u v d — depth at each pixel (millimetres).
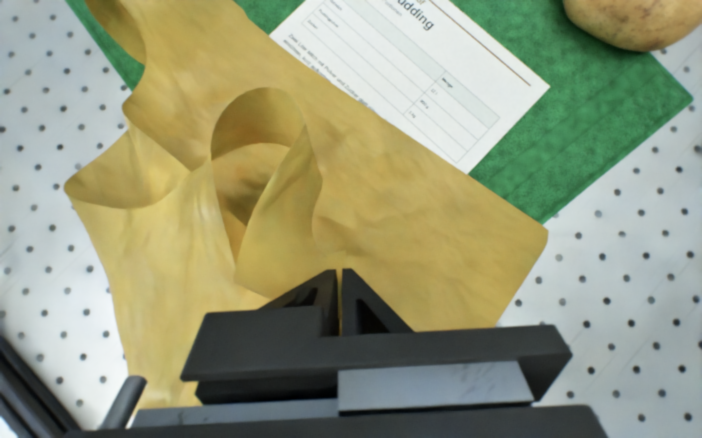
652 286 252
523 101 265
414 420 59
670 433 240
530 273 255
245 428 60
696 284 252
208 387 76
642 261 255
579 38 272
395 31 274
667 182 261
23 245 265
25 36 286
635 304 251
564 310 251
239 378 71
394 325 103
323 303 96
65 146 274
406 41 273
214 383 77
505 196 258
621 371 246
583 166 260
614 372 246
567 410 59
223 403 79
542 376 74
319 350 71
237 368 69
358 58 272
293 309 80
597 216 263
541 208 257
